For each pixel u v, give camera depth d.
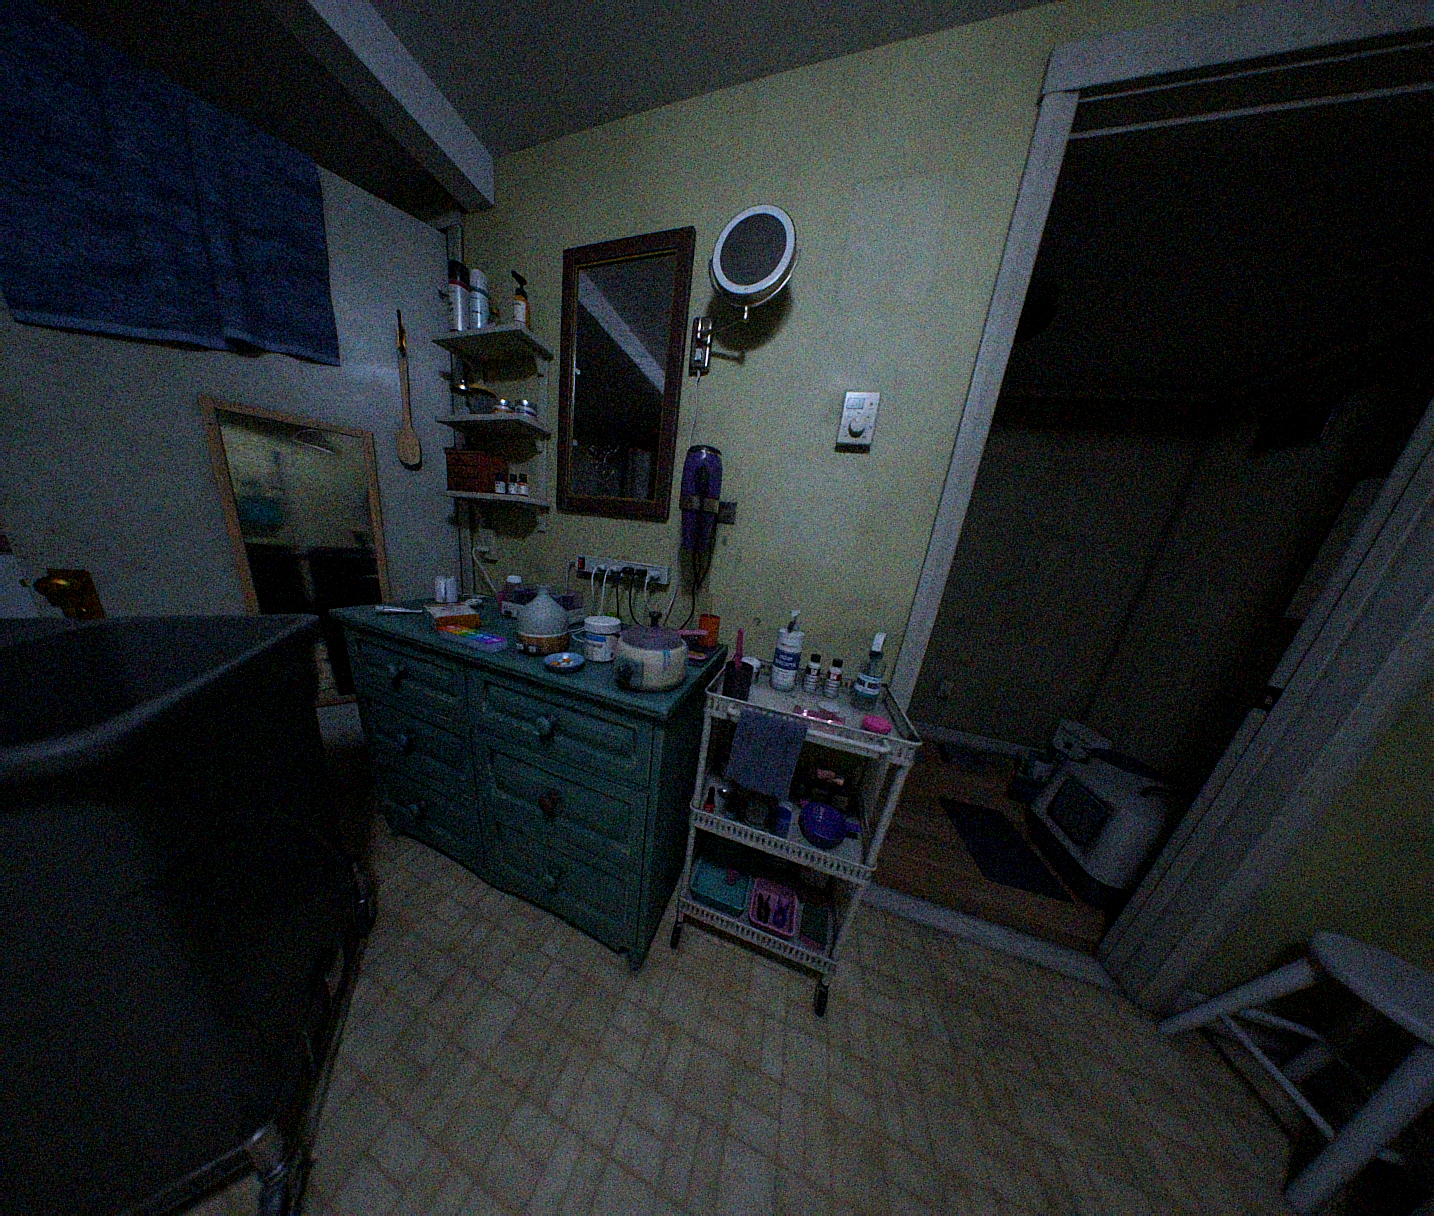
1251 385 1.322
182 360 0.762
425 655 0.778
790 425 0.820
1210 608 1.359
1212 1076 0.713
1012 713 2.003
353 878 0.745
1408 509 0.563
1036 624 1.867
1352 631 0.610
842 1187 0.541
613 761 0.656
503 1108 0.582
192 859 0.362
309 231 0.824
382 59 0.655
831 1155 0.573
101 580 0.769
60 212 0.614
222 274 0.735
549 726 0.654
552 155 0.850
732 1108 0.616
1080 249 0.937
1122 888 1.045
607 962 0.827
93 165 0.626
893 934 0.971
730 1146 0.572
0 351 0.621
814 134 0.674
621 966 0.822
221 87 0.772
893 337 0.714
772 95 0.680
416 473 1.116
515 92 0.746
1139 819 1.018
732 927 0.831
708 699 0.697
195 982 0.360
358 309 0.924
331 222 0.847
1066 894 1.141
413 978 0.740
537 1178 0.517
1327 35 0.441
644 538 1.012
